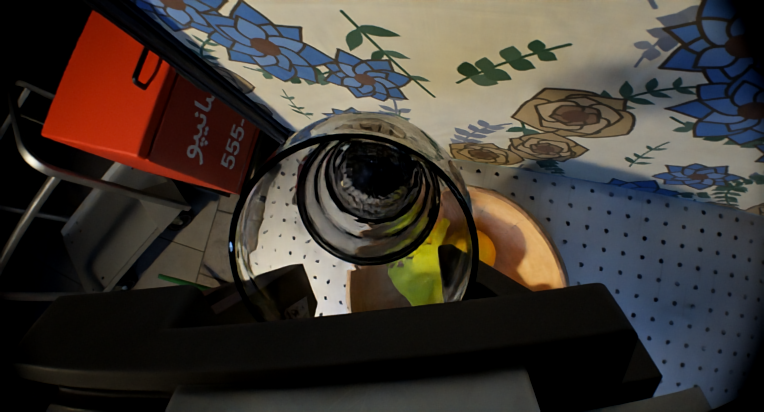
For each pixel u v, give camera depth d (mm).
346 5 233
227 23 285
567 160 412
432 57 272
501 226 428
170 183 1508
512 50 240
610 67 227
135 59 787
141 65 728
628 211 446
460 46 250
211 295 75
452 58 267
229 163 1025
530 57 242
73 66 850
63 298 55
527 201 478
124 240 1546
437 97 336
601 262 443
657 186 414
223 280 1579
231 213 1633
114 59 808
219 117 945
